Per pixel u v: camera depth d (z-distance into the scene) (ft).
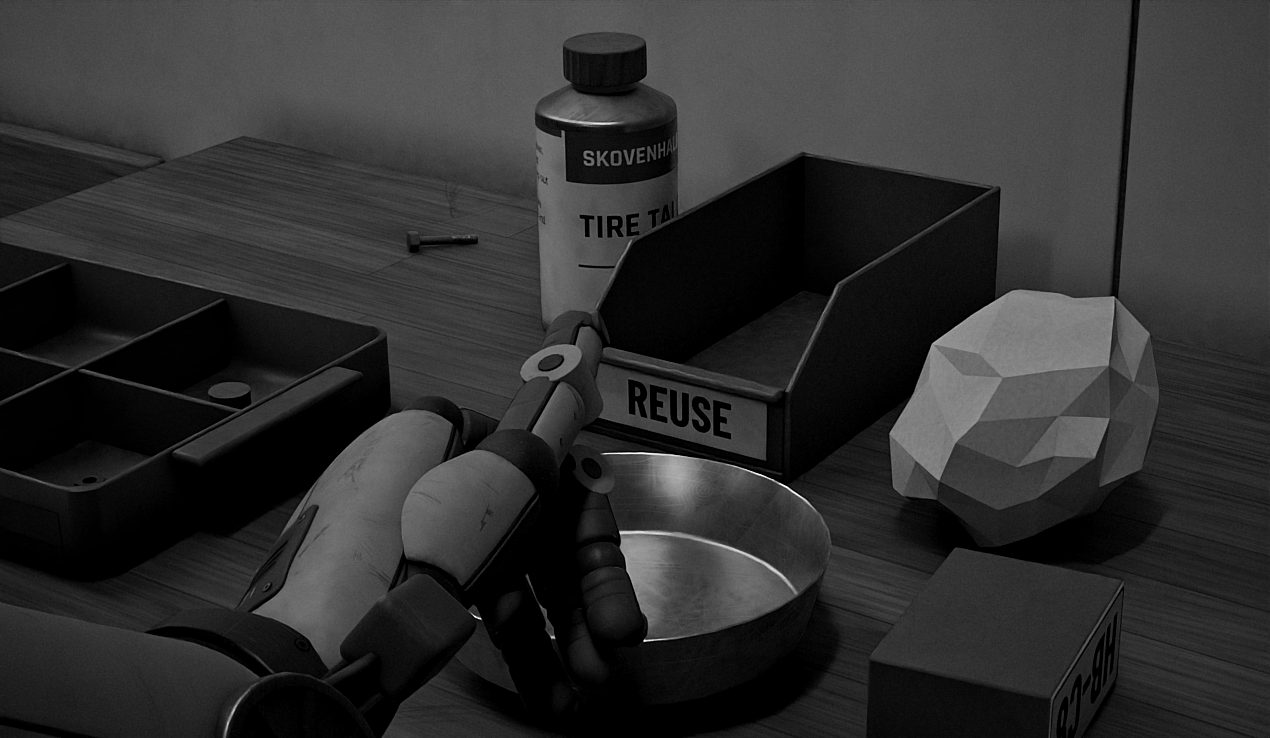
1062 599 2.488
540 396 2.070
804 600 2.503
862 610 2.740
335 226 4.054
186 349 3.336
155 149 4.849
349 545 1.884
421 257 3.900
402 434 2.010
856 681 2.588
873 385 3.217
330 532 1.905
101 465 3.112
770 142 3.920
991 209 3.431
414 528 1.916
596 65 3.376
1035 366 2.763
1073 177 3.605
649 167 3.414
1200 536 2.909
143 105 4.824
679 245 3.347
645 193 3.426
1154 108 3.487
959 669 2.353
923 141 3.742
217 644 1.747
